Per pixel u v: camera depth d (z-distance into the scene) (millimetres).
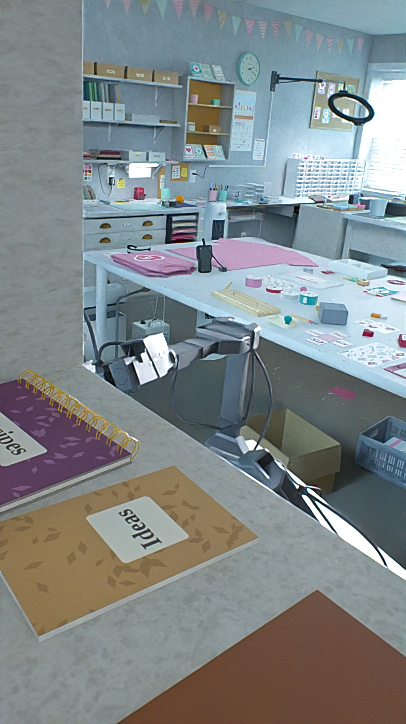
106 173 5060
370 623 296
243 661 267
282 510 377
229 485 398
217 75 5265
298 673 264
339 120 6706
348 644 280
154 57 4988
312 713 246
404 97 6691
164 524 350
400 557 2273
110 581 304
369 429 2858
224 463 423
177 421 3143
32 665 260
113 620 286
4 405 462
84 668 260
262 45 5672
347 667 268
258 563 330
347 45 6406
